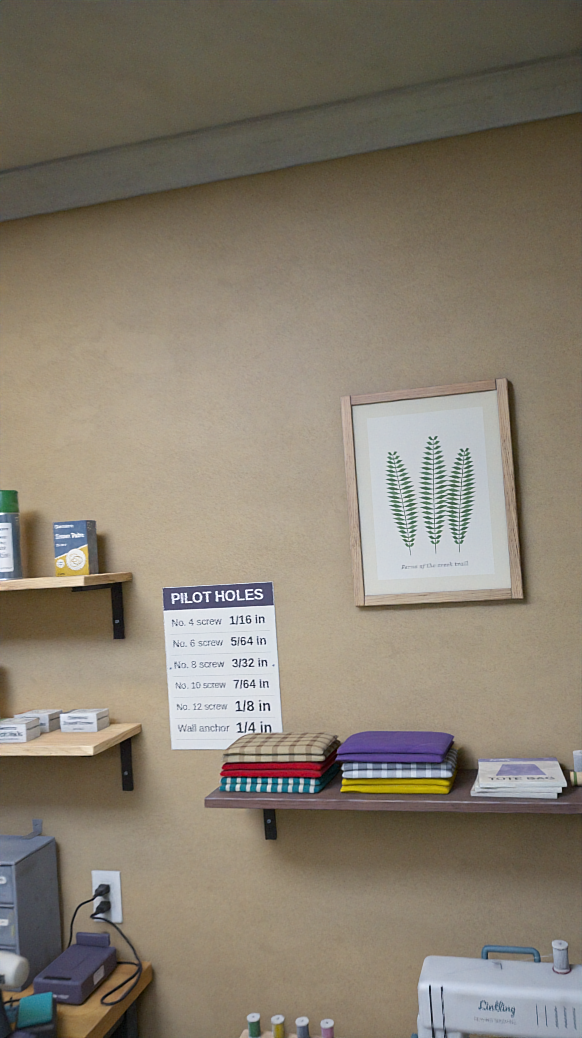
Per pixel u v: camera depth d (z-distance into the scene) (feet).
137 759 6.257
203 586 6.129
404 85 5.577
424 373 5.744
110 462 6.352
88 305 6.420
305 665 5.931
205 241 6.178
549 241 5.542
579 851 5.436
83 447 6.413
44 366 6.511
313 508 5.934
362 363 5.857
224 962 6.055
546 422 5.530
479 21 4.940
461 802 4.929
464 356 5.675
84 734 5.952
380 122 5.762
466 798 4.977
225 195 6.142
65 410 6.458
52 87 5.331
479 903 5.595
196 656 6.135
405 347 5.781
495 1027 4.589
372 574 5.758
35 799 6.475
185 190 6.225
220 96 5.563
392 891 5.747
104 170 6.267
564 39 5.176
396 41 5.083
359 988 5.797
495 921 5.567
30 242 6.560
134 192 6.305
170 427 6.228
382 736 5.459
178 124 5.887
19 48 4.909
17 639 6.537
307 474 5.949
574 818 5.447
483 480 5.569
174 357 6.228
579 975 4.666
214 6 4.649
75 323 6.447
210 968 6.082
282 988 5.940
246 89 5.500
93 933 6.092
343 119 5.777
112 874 6.278
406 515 5.700
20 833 6.504
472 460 5.589
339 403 5.896
